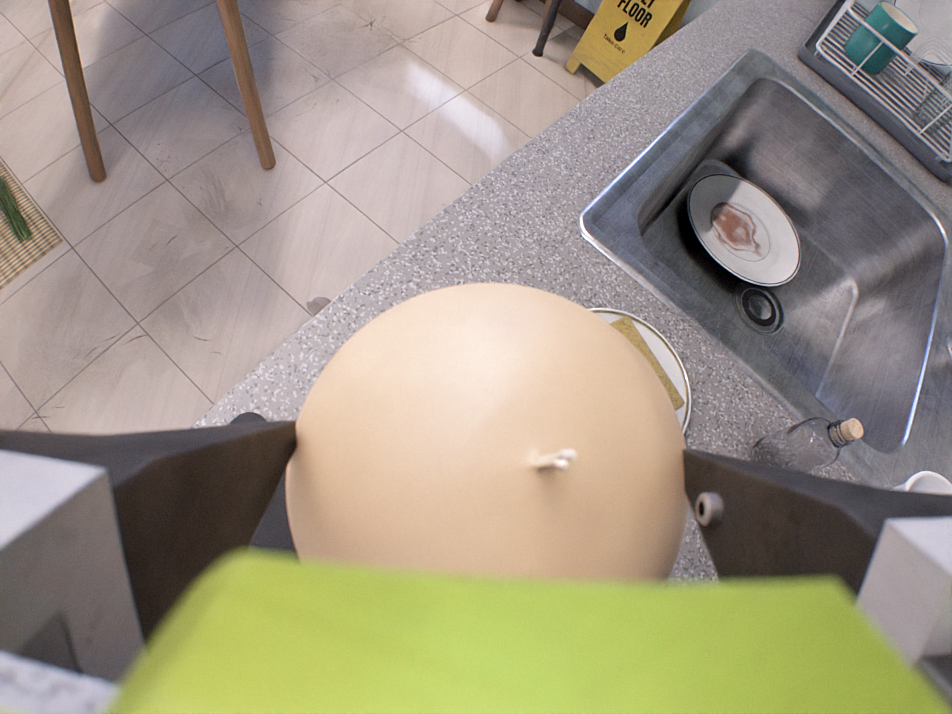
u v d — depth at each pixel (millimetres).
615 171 538
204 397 1223
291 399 372
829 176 749
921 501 62
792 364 713
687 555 392
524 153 518
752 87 710
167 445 69
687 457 111
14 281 1206
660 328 470
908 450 484
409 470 91
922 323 595
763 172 816
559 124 547
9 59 1474
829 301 784
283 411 367
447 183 1643
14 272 1211
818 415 472
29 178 1328
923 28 818
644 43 1771
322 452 103
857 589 55
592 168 531
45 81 1471
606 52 1877
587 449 94
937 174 723
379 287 423
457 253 453
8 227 1251
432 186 1625
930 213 678
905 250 727
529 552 89
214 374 1250
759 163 810
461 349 101
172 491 64
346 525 95
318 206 1505
